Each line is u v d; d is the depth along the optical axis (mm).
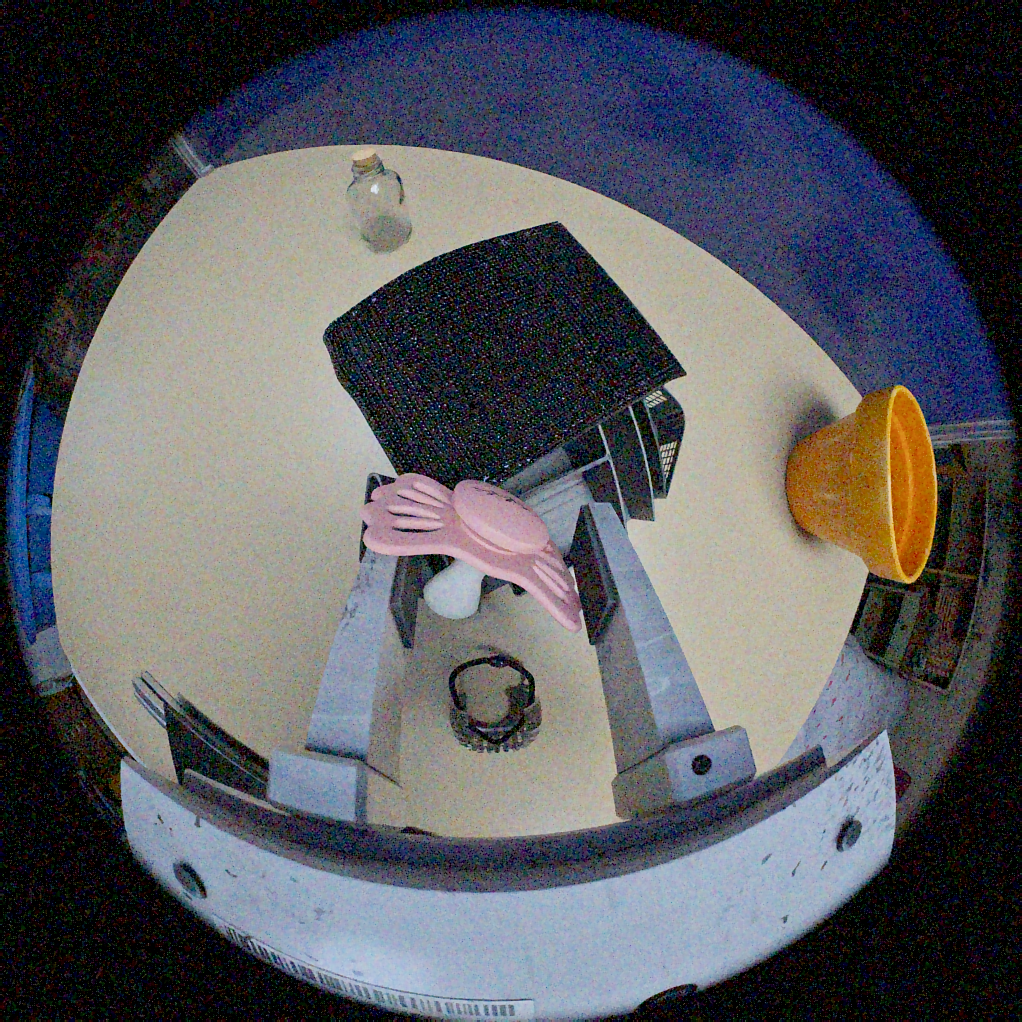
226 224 200
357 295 223
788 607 263
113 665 202
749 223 181
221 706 222
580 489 223
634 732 60
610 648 78
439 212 224
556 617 82
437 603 97
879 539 141
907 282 91
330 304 221
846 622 275
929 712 640
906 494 175
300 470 225
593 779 252
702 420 248
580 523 99
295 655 228
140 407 203
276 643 226
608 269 238
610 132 153
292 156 200
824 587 268
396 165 217
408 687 236
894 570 136
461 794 243
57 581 178
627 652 69
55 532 178
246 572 223
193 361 209
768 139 80
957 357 82
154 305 195
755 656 261
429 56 78
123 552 206
